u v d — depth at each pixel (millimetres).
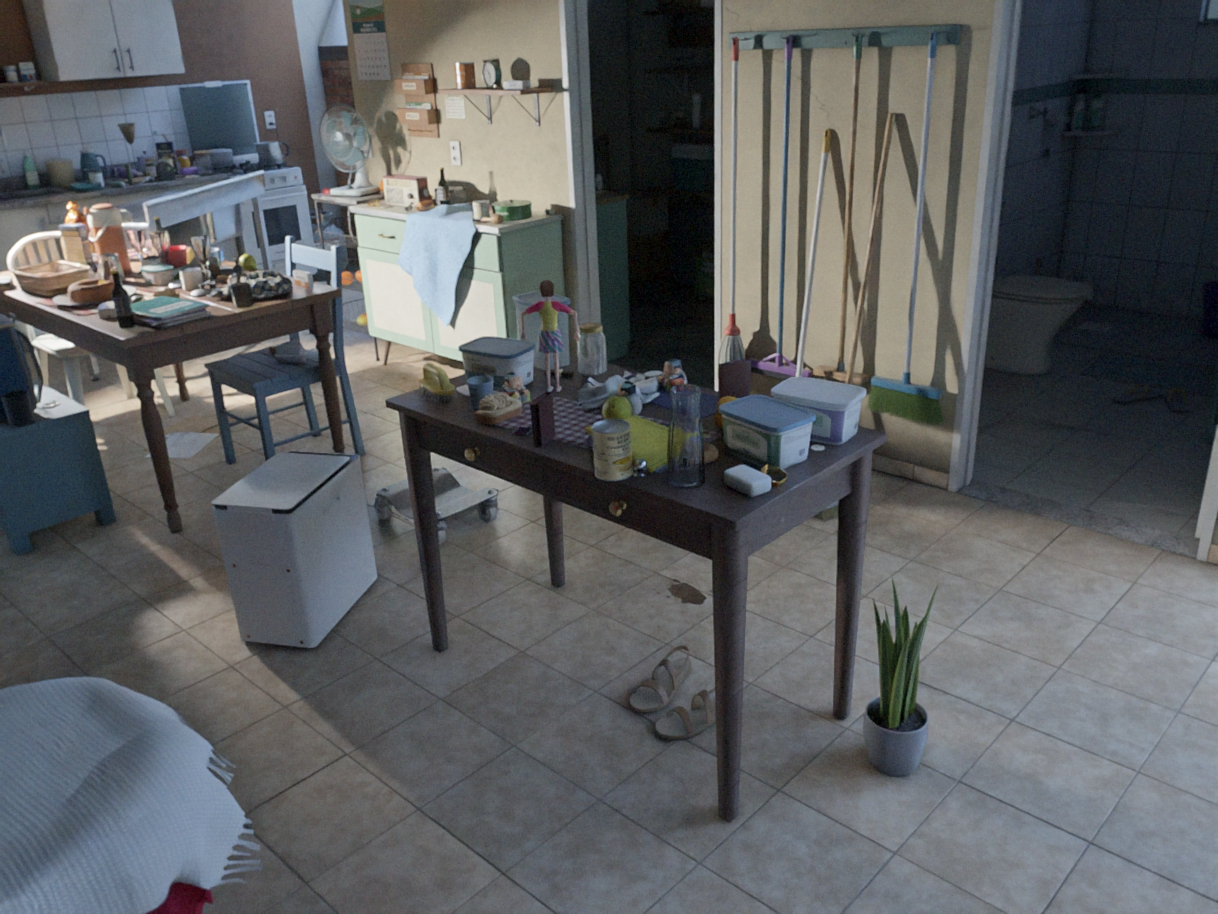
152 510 3979
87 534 3807
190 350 3663
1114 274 5970
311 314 3983
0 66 6120
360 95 5619
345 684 2855
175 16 6775
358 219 5279
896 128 3548
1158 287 5827
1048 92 5461
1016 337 4954
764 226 4051
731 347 4214
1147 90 5562
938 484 3856
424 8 5040
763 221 4047
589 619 3113
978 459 4080
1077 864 2146
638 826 2301
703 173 6488
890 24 3450
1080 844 2196
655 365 5400
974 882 2113
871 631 2988
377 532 3721
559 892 2135
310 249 4216
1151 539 3413
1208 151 5452
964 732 2552
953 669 2798
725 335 4233
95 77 6230
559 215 4782
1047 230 5906
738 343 4227
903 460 3940
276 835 2323
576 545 3562
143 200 5953
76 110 6470
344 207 7953
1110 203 5866
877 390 3853
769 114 3879
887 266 3734
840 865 2170
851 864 2171
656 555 3469
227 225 6012
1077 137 5880
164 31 6455
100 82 6539
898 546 3456
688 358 5488
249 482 3016
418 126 5337
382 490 3761
